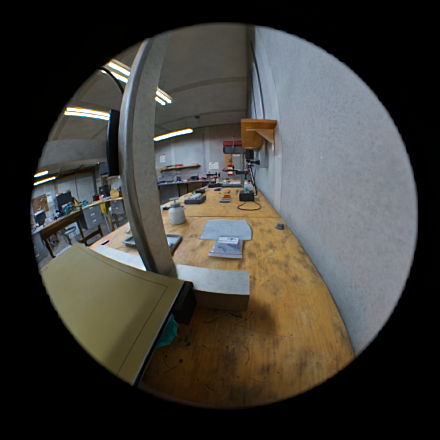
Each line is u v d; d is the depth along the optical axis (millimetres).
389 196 51
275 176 572
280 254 264
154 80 79
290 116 286
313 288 160
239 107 2146
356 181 105
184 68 819
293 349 77
